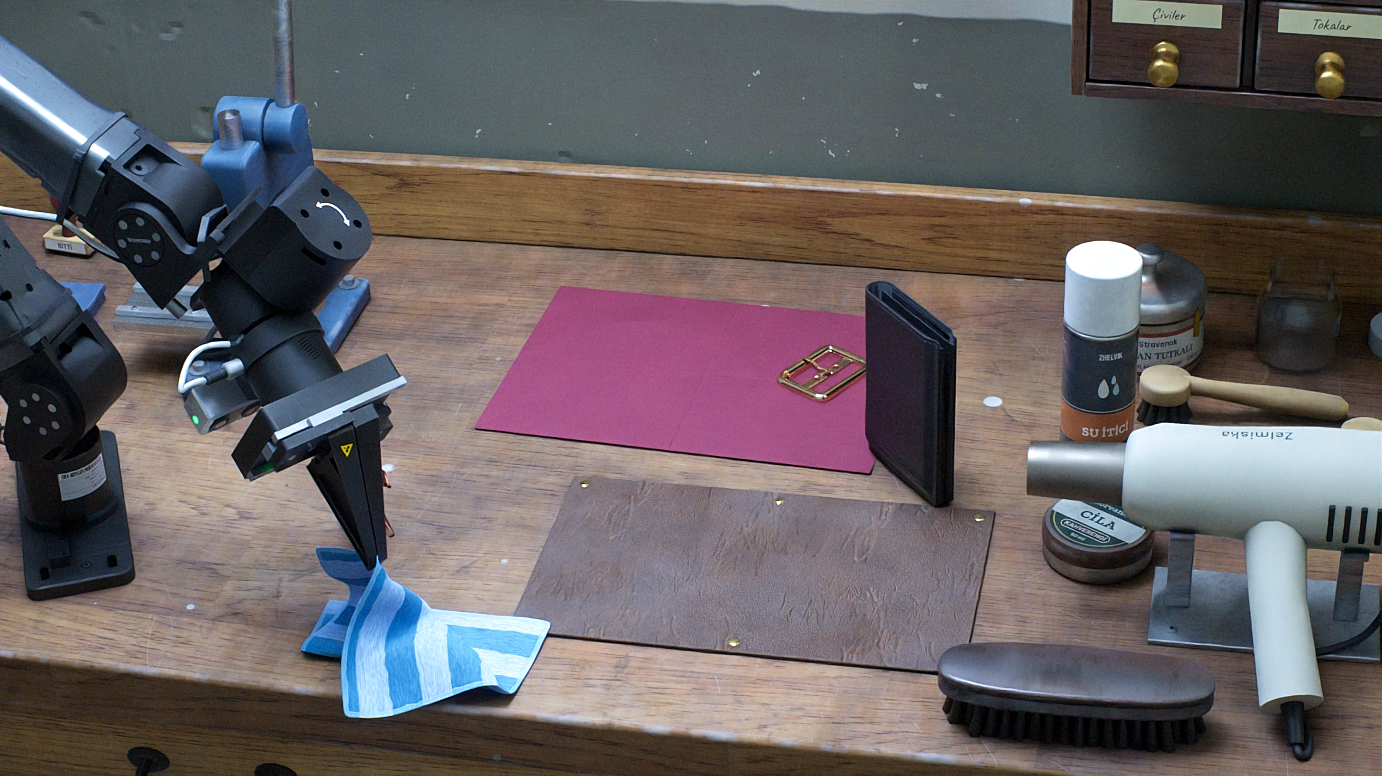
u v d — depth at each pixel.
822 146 2.019
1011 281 2.007
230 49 2.087
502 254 2.081
